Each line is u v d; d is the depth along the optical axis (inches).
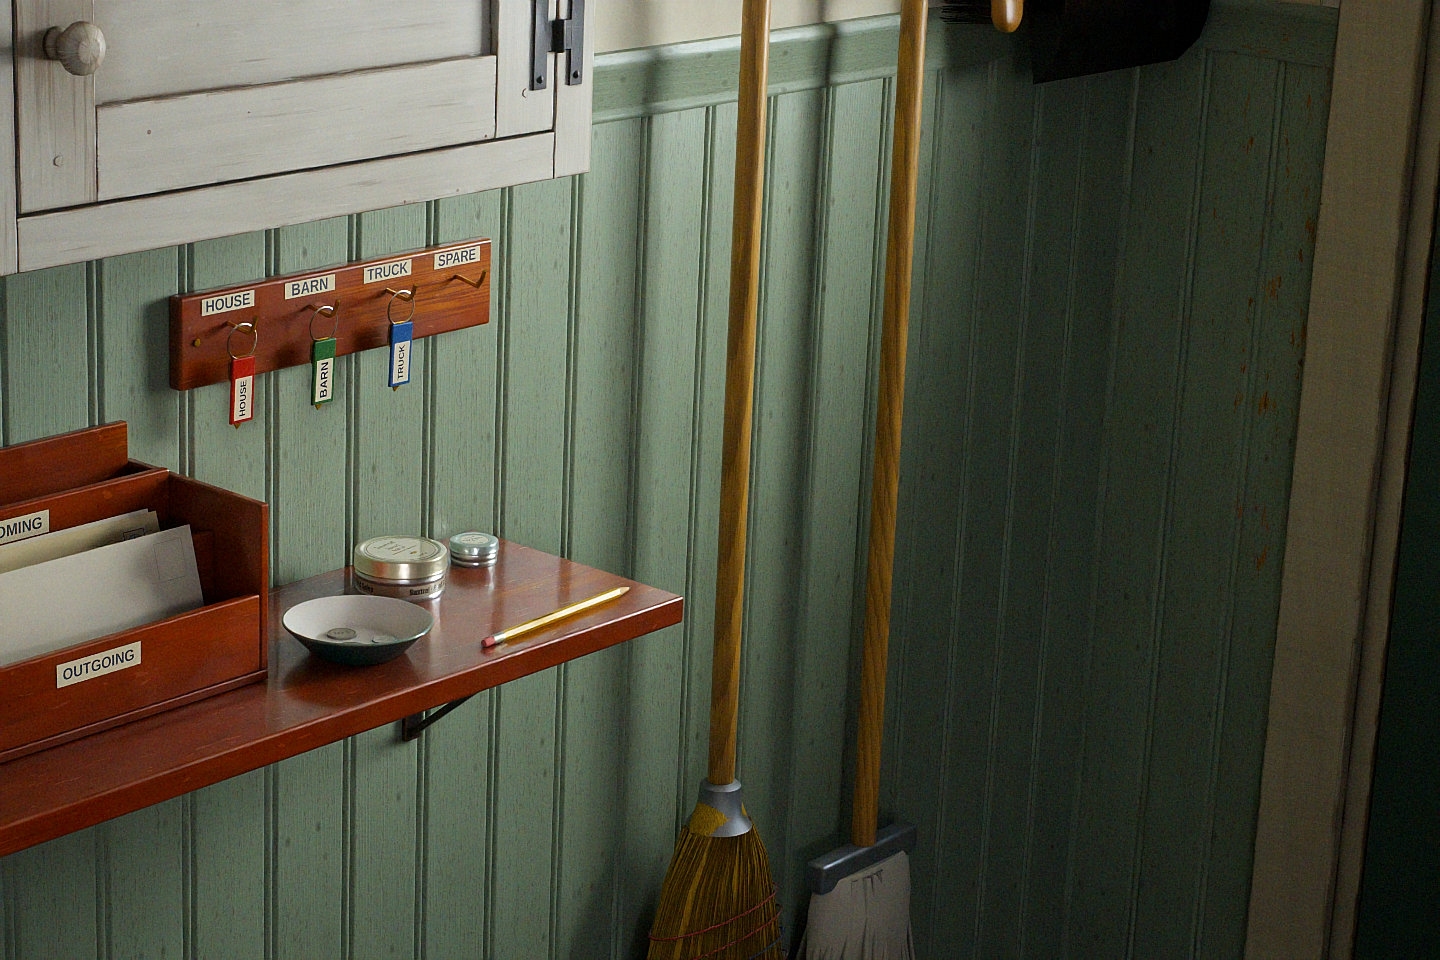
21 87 74.01
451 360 97.39
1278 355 122.14
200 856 93.71
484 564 96.09
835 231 111.26
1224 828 128.17
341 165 82.73
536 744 104.71
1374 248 117.68
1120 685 130.20
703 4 103.07
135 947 92.46
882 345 111.23
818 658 116.26
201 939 94.52
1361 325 118.68
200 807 93.26
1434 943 122.78
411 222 94.70
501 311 98.71
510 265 98.54
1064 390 125.52
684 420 107.00
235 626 84.52
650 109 101.80
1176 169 123.54
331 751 97.10
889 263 110.24
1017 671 127.32
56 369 85.37
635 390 104.64
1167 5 120.94
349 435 94.70
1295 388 121.93
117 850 91.05
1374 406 118.99
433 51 84.68
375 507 96.22
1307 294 120.76
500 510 100.87
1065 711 130.97
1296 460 121.71
